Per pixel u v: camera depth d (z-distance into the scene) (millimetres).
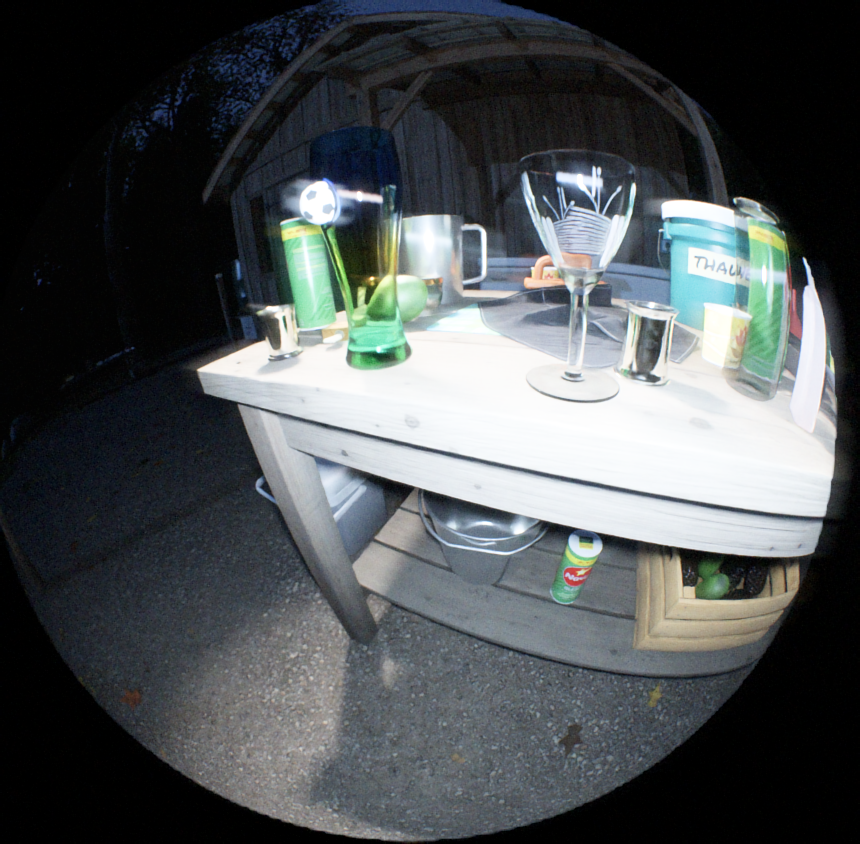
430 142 2100
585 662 444
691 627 335
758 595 355
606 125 1398
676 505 198
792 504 99
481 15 927
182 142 5118
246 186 3181
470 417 206
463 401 216
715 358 238
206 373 372
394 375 272
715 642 317
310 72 2013
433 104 1858
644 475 161
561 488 248
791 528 128
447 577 681
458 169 2139
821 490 71
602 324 314
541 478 254
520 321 369
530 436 190
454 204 2305
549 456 190
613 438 163
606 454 169
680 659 364
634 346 209
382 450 334
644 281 1398
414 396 231
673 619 357
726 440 137
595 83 1172
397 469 337
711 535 187
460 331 377
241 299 4315
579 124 1501
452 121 1919
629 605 524
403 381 258
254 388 322
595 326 329
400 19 1163
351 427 270
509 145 1853
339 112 2227
